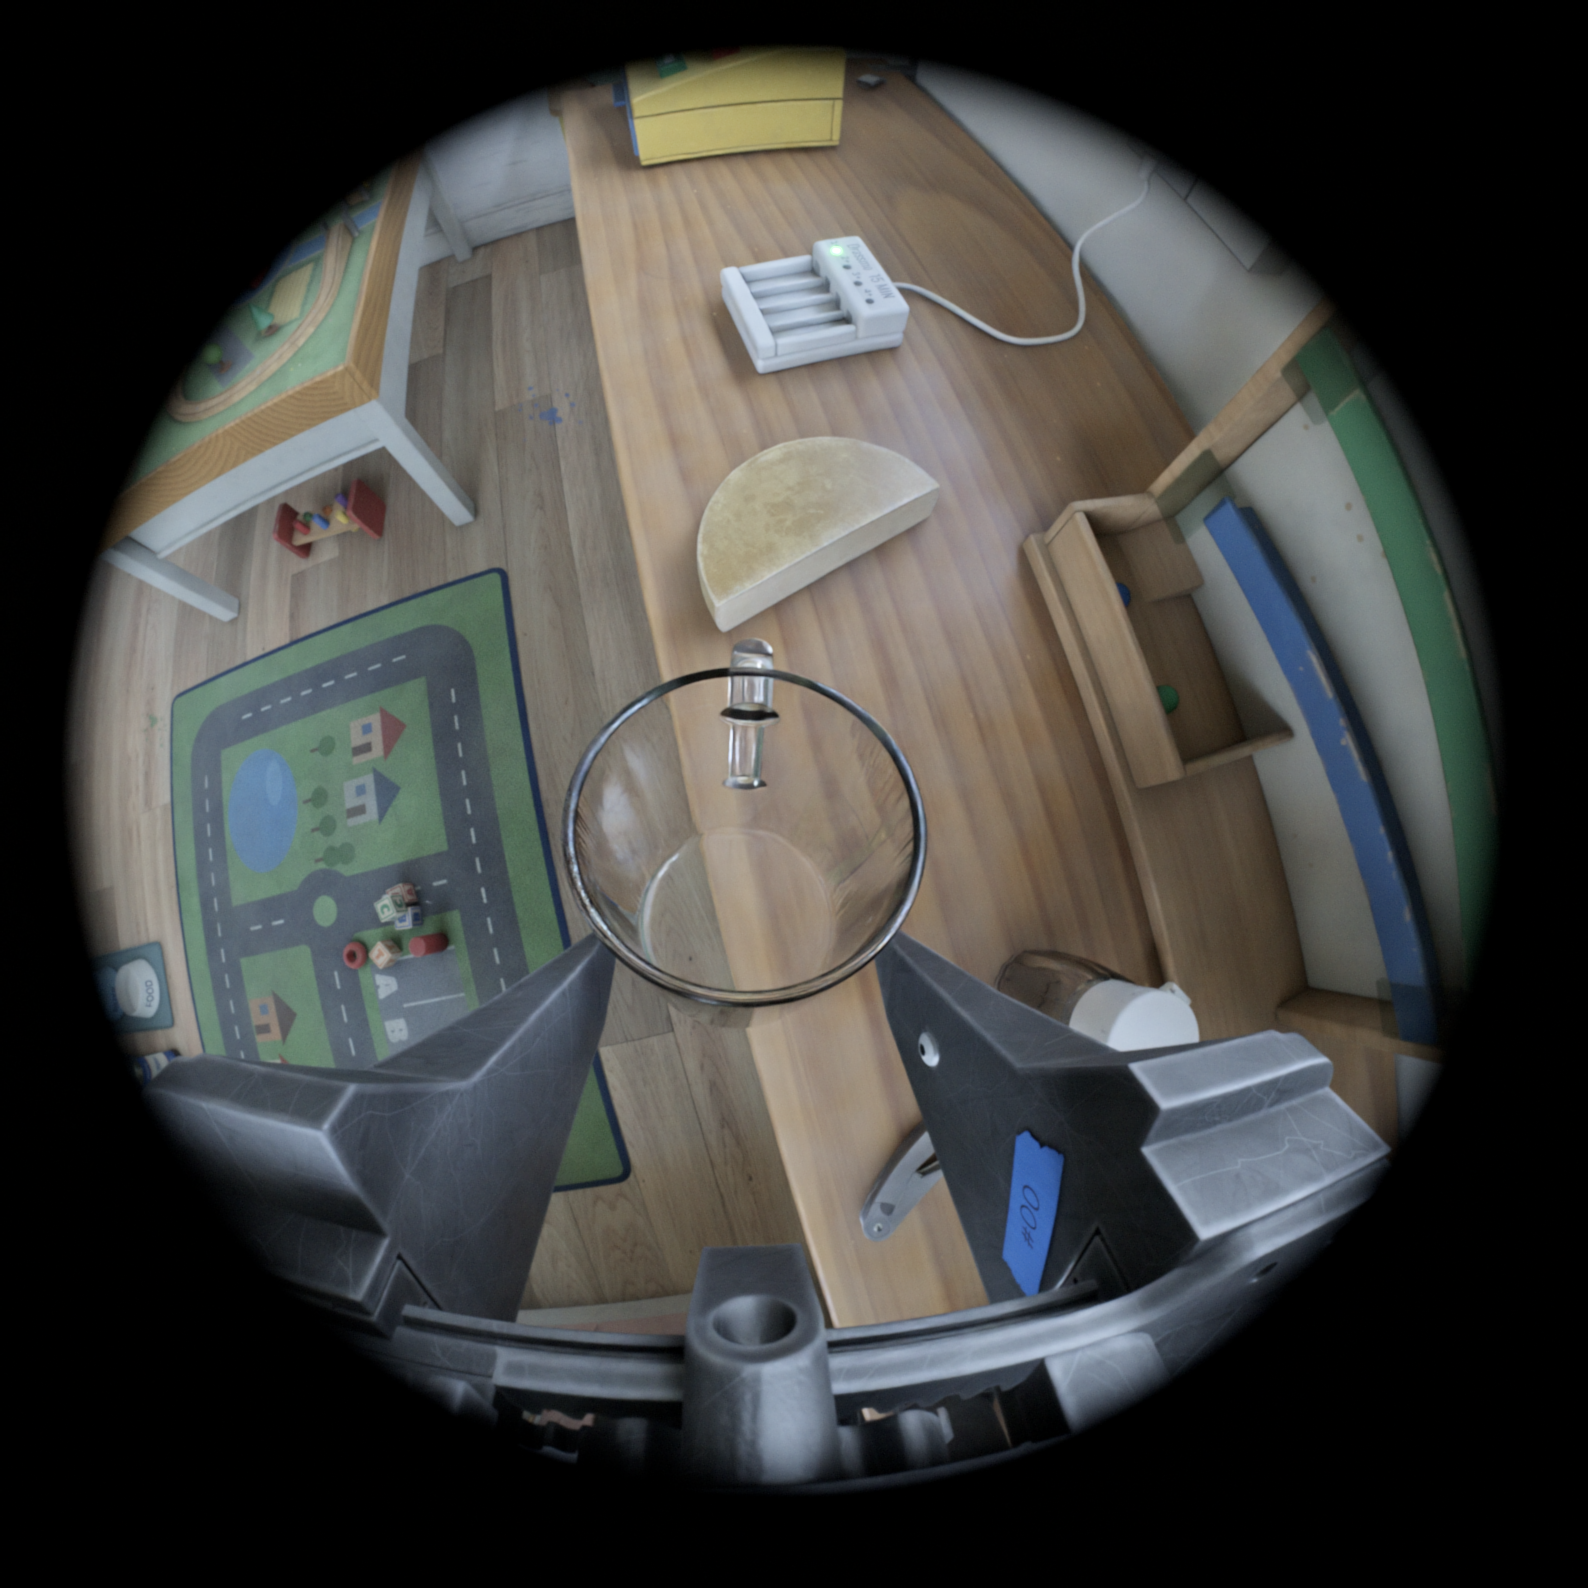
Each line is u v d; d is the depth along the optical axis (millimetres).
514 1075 72
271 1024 939
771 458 269
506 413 1191
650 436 302
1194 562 267
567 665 1081
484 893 999
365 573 1116
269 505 1155
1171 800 258
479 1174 61
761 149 357
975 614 286
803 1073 246
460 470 1163
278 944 969
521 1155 72
